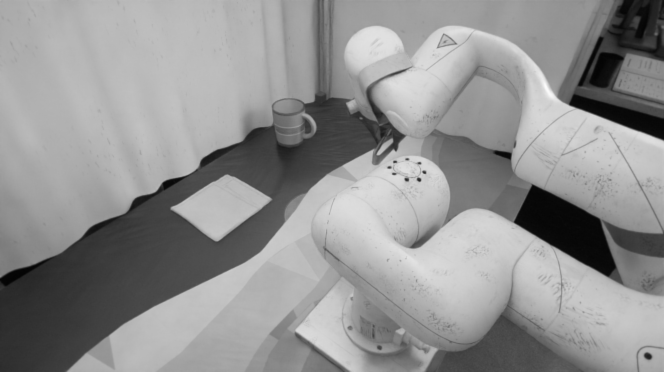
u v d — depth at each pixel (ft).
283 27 3.338
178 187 2.953
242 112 3.371
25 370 1.834
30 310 2.096
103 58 2.222
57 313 2.085
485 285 1.029
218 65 2.946
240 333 2.013
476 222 1.188
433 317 1.024
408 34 3.283
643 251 1.060
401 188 1.291
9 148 1.983
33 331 1.997
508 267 1.087
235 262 2.386
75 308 2.113
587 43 2.443
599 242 4.884
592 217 4.772
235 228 2.616
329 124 3.719
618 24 6.028
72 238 2.477
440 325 1.020
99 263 2.365
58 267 2.335
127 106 2.467
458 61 1.392
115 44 2.272
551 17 2.625
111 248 2.462
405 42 3.336
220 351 1.934
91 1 2.049
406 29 3.267
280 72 3.535
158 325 2.042
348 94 4.117
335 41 3.776
